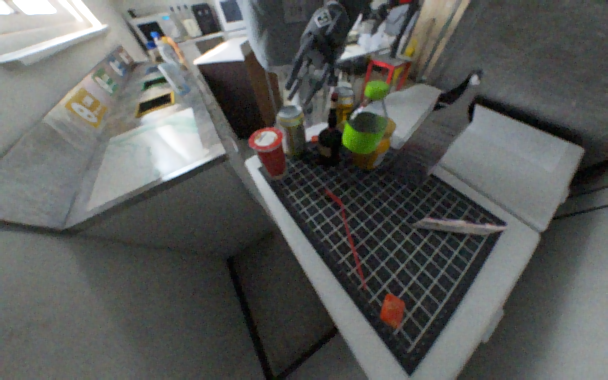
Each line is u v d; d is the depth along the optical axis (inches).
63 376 8.78
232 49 50.57
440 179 12.91
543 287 11.23
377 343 7.46
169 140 18.86
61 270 11.33
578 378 6.60
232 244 34.95
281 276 39.78
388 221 11.08
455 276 8.78
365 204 11.99
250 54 47.38
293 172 14.27
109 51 36.70
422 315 7.87
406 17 47.35
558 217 14.80
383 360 7.07
